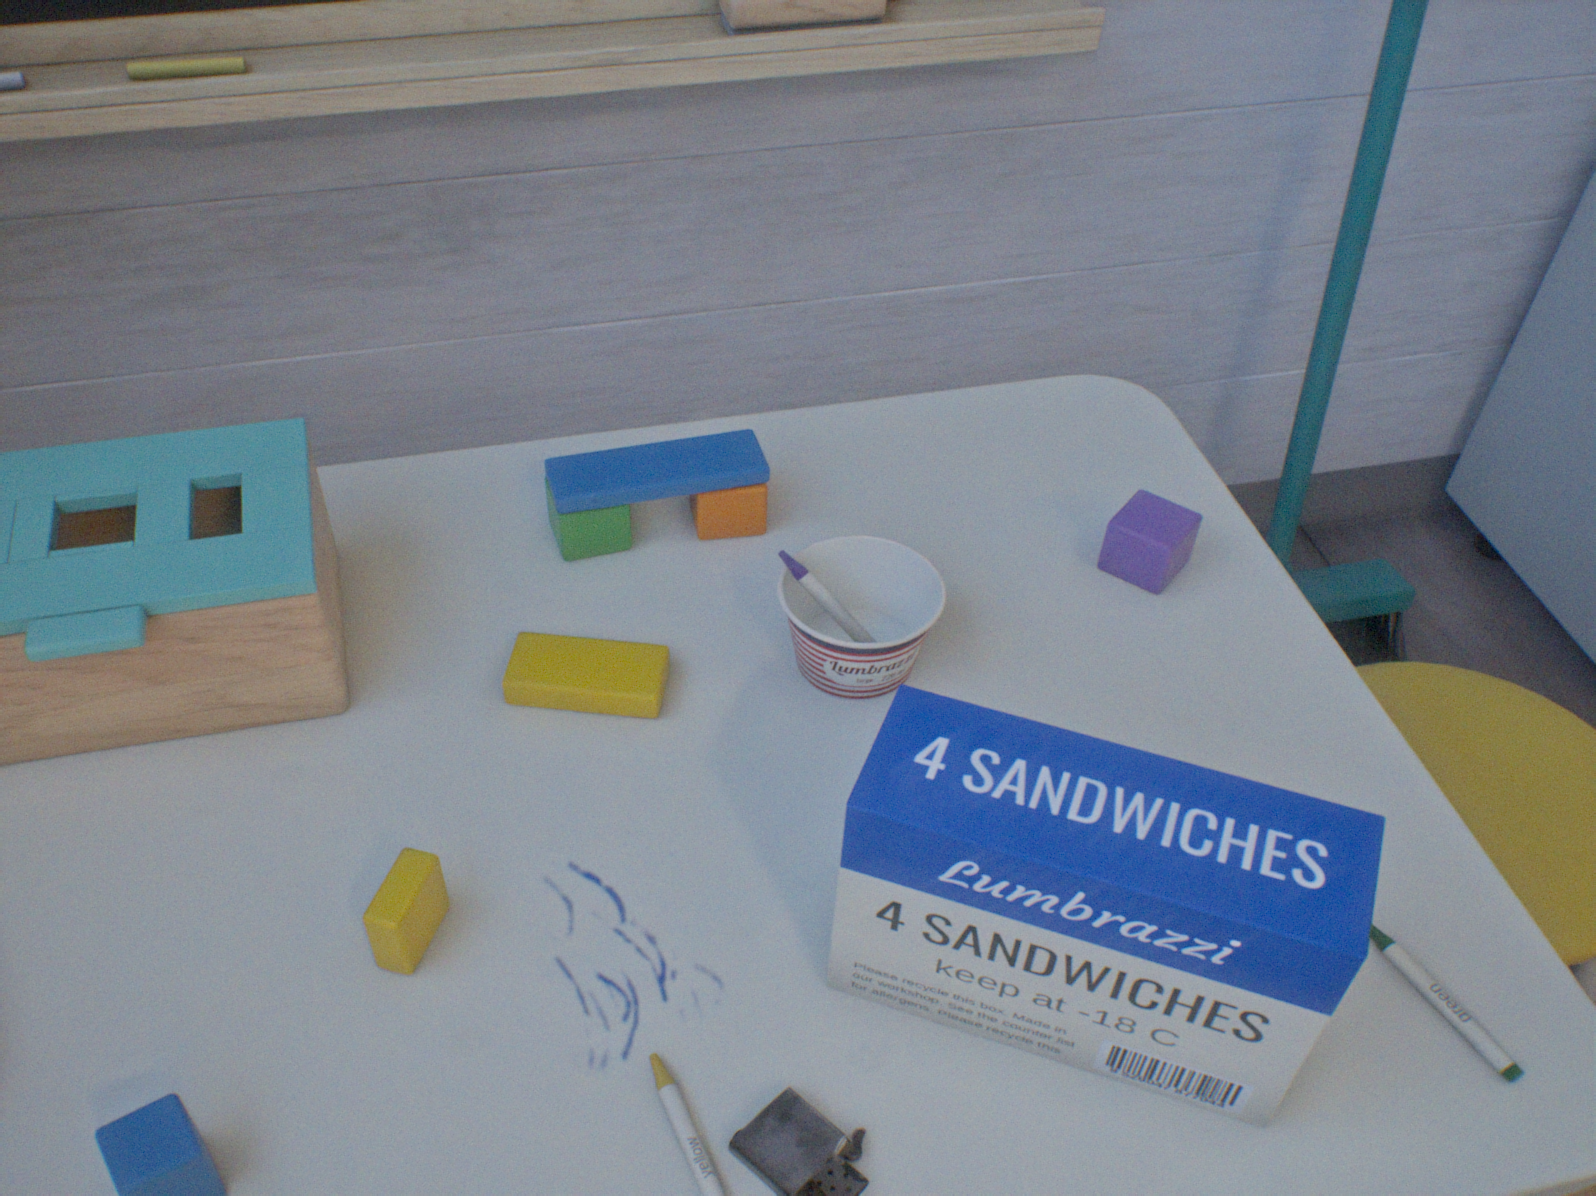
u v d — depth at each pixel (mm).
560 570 888
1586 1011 695
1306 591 1437
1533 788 1051
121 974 693
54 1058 663
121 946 704
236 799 765
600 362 1297
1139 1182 634
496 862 741
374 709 810
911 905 626
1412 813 774
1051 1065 671
